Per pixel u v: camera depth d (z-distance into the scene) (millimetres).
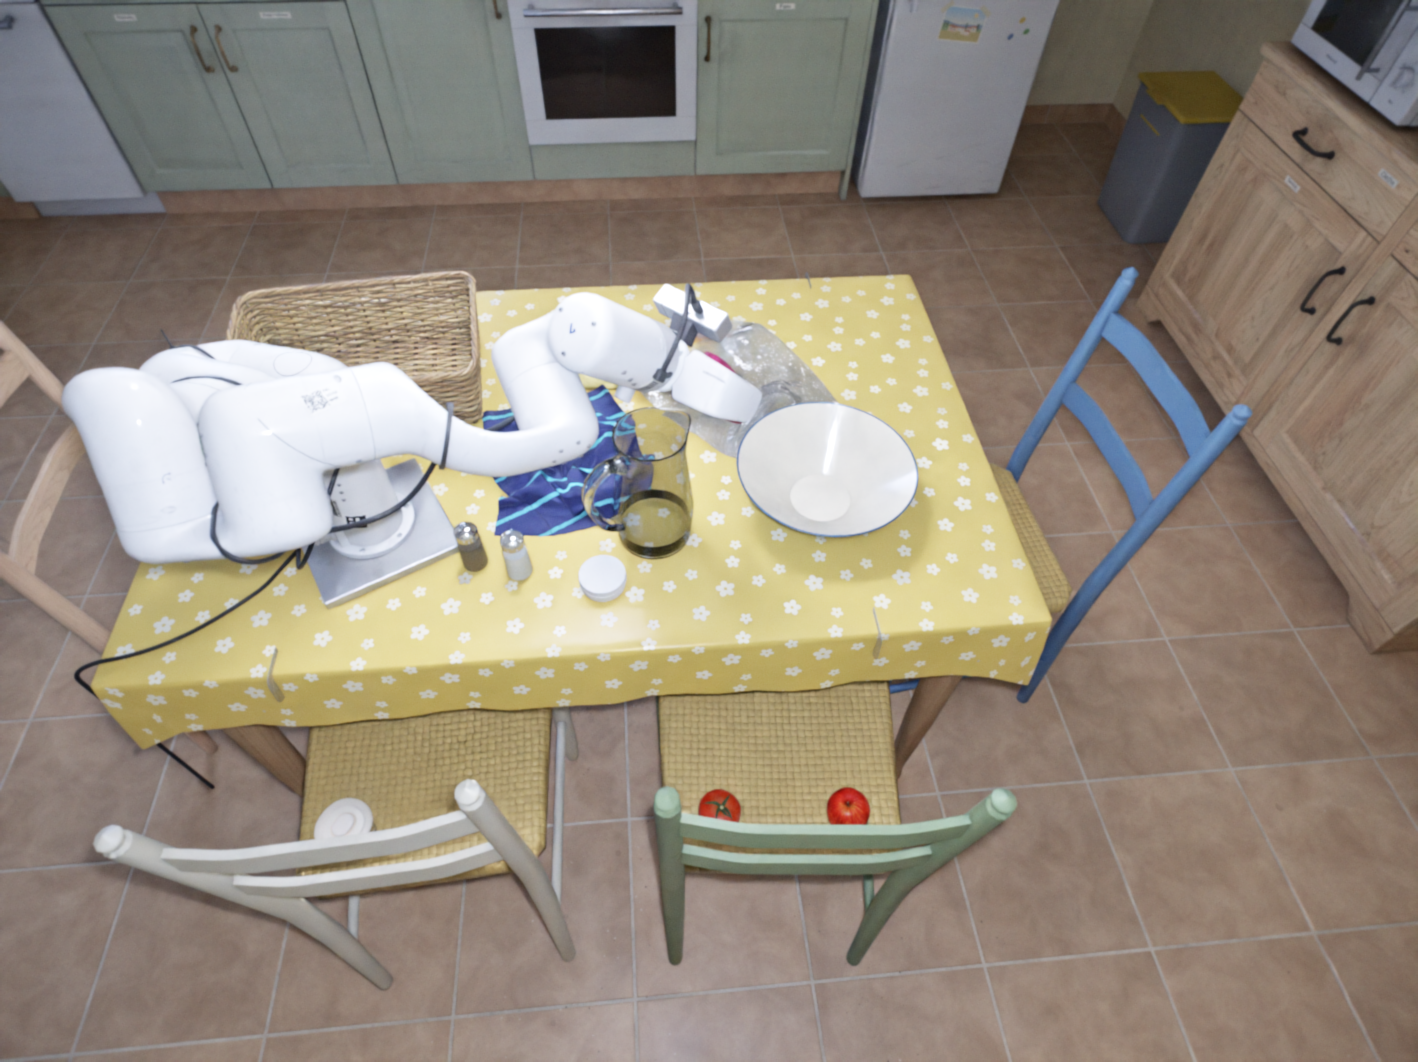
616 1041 1468
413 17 2587
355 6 2548
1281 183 2164
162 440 693
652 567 1195
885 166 3058
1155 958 1566
